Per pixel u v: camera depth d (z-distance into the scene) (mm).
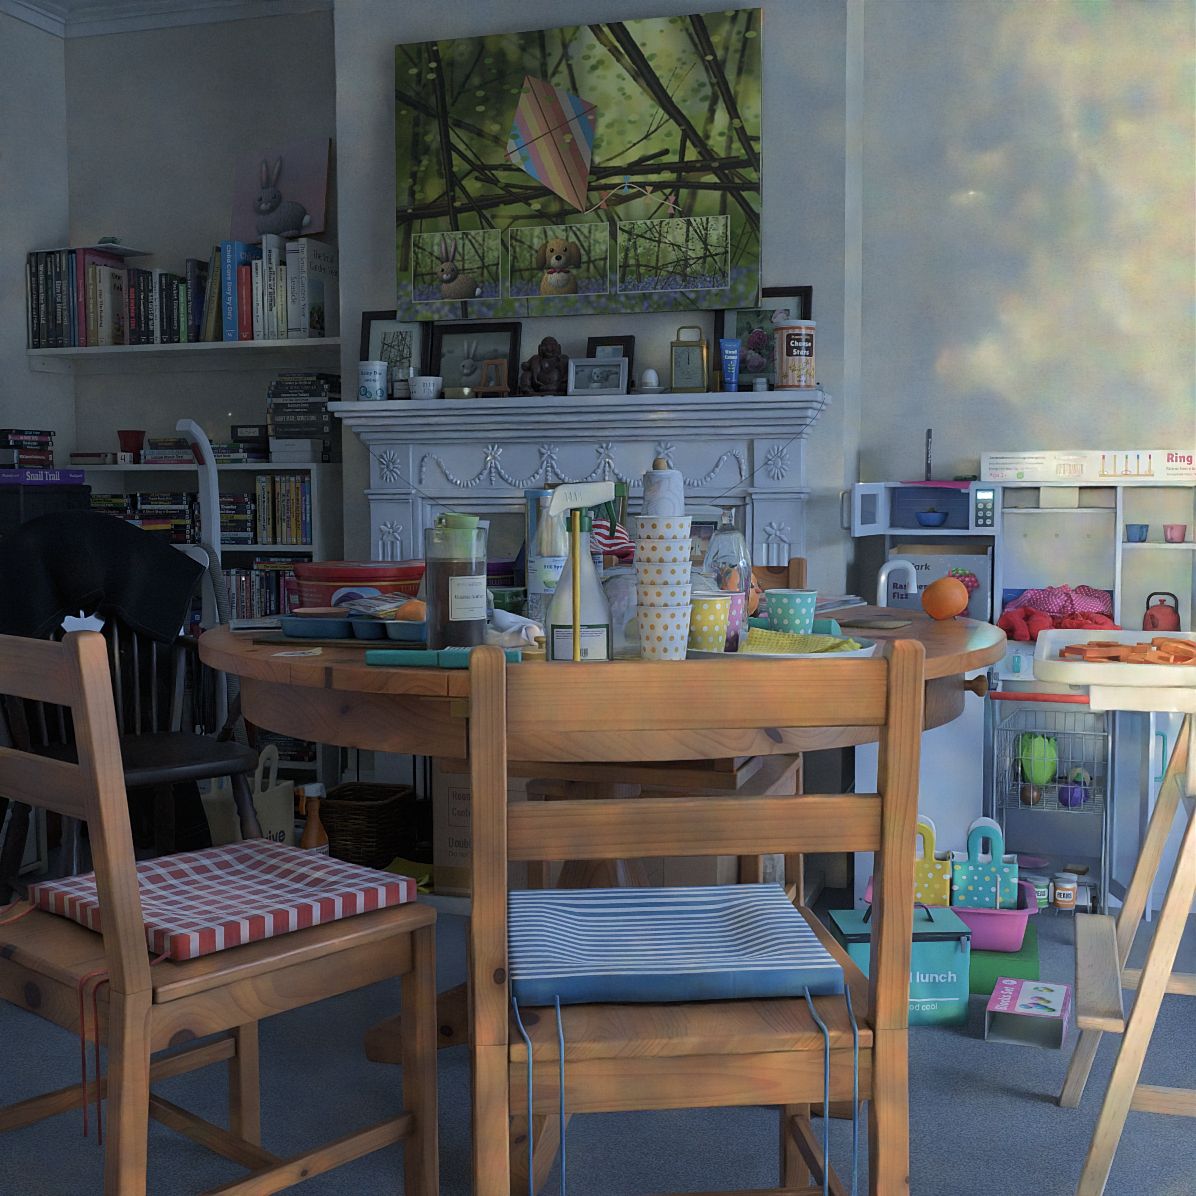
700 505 3546
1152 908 3464
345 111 3930
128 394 4536
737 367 3538
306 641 2133
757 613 2531
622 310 3686
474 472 3828
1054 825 3782
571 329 3786
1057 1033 2692
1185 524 3637
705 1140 2262
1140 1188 2102
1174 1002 2850
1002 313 3755
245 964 1697
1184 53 3586
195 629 3801
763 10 3584
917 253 3807
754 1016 1519
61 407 4535
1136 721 3432
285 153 4290
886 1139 1481
